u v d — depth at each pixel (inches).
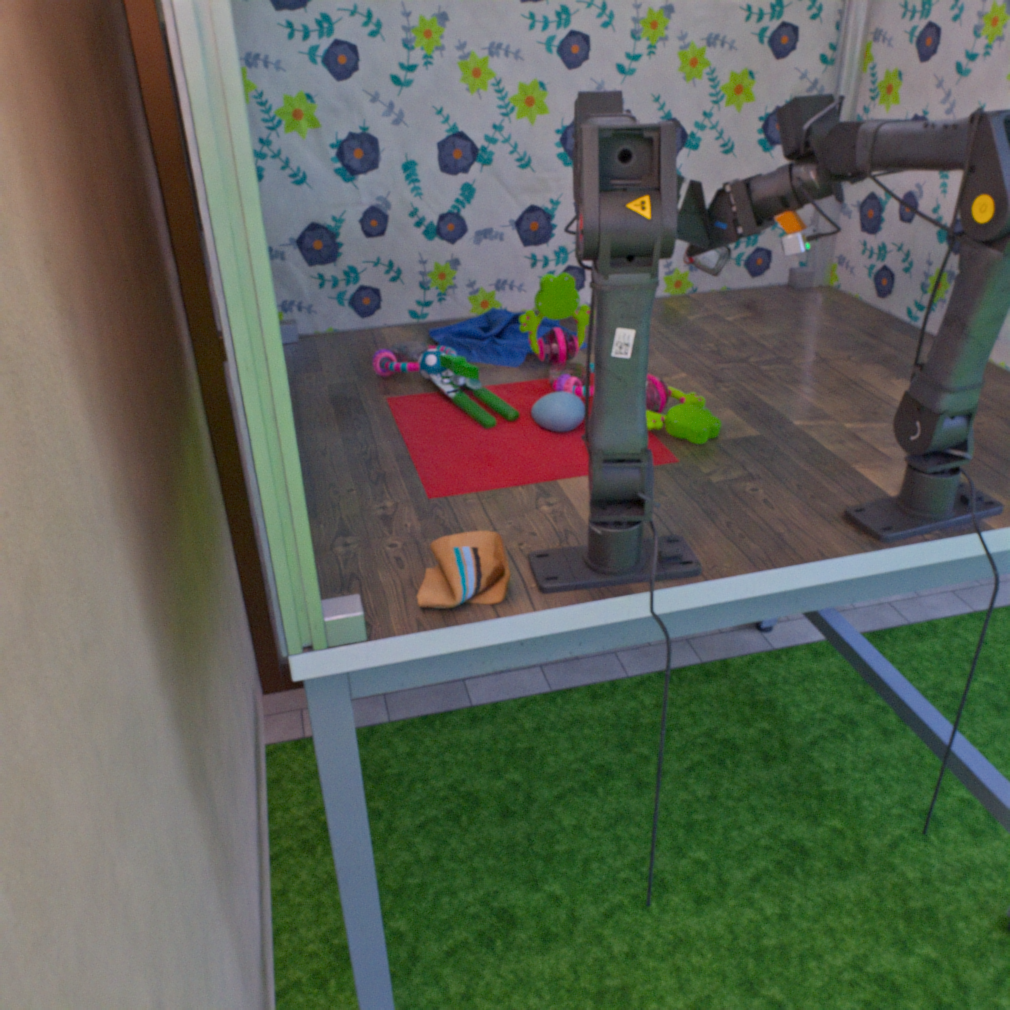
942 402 40.88
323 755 39.87
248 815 63.00
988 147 35.38
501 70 65.06
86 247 36.64
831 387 58.96
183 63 25.88
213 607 60.65
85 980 23.07
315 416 57.00
